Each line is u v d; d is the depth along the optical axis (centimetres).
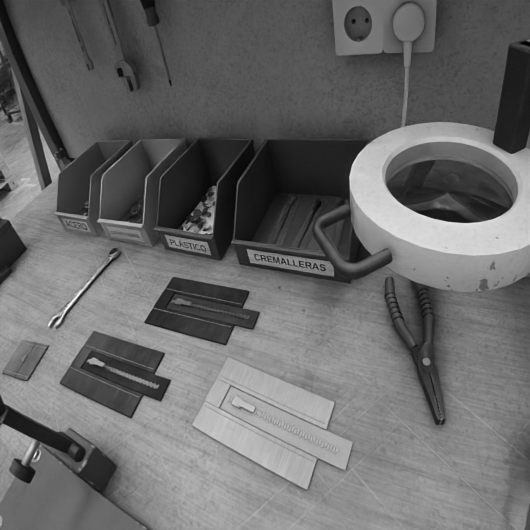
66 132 86.8
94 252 64.4
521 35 37.8
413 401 34.1
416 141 31.2
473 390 33.3
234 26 52.9
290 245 53.8
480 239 21.3
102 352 46.3
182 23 55.9
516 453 28.3
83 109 78.7
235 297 48.6
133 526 29.4
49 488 32.8
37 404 42.4
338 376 37.7
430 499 27.8
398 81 48.1
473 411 31.9
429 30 38.7
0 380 46.4
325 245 25.5
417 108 49.2
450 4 39.6
